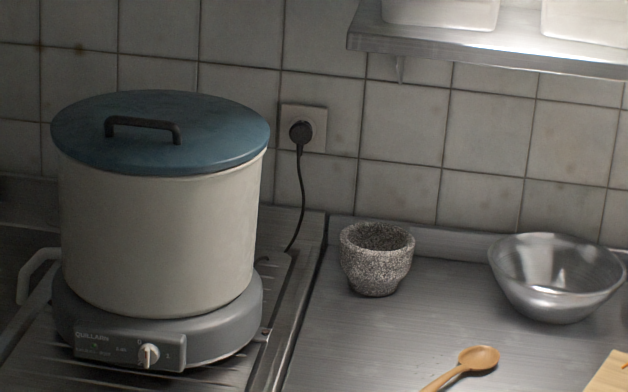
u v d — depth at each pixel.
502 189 2.189
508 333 2.001
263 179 2.253
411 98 2.150
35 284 2.288
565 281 2.155
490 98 2.128
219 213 1.764
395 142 2.186
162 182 1.705
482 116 2.142
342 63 2.144
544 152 2.151
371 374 1.860
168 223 1.734
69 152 1.729
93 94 2.238
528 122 2.134
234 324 1.848
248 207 1.819
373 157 2.204
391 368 1.880
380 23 1.894
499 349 1.951
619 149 2.126
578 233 2.200
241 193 1.787
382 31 1.853
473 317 2.045
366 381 1.841
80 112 1.837
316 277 2.150
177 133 1.718
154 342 1.775
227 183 1.753
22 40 2.218
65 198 1.795
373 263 2.042
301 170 2.235
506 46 1.826
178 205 1.725
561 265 2.164
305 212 2.246
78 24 2.190
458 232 2.215
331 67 2.150
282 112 2.179
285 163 2.234
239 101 2.201
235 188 1.770
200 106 1.877
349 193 2.238
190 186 1.718
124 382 1.801
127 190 1.712
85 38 2.198
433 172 2.197
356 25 1.874
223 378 1.831
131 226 1.734
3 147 2.310
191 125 1.797
